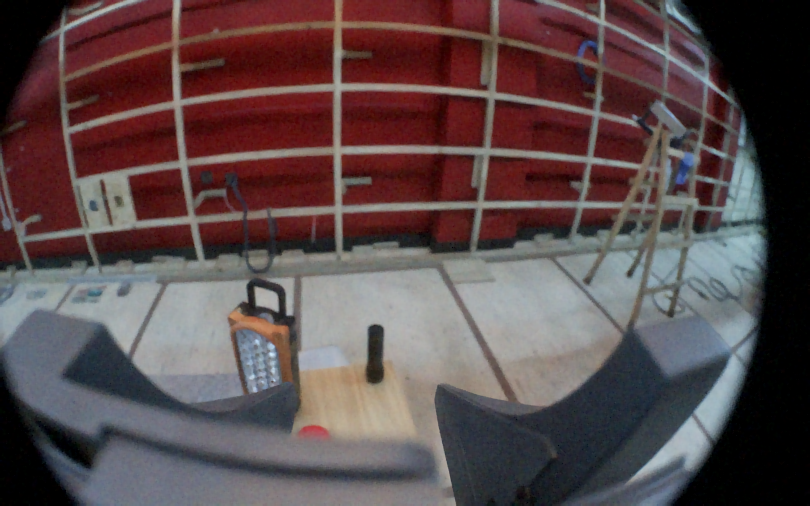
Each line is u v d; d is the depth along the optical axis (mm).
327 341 1694
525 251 2500
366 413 535
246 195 2182
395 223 2451
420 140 2197
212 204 2165
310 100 1969
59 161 1737
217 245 2302
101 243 2113
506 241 2486
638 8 1799
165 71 1688
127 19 1435
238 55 1752
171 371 1416
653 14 1819
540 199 2547
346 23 1604
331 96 1978
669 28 1882
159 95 1752
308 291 2058
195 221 1990
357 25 1618
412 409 1340
